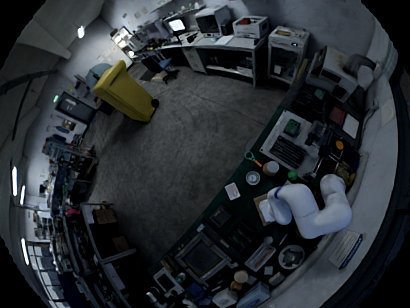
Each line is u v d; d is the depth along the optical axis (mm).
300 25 814
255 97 1751
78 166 2779
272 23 1054
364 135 467
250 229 643
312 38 855
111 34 2966
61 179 2555
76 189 2967
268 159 750
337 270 198
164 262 711
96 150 3478
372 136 369
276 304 310
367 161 375
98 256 1079
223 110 1900
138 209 1963
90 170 3020
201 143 1867
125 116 3144
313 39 856
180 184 1791
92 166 3015
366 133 447
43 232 2169
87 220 1439
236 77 2023
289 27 949
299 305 199
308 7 506
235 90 1937
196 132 1967
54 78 2409
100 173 2905
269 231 611
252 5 940
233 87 1973
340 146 485
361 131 520
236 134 1693
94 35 2710
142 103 2280
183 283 663
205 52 1973
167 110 2437
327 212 198
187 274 684
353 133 543
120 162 2586
